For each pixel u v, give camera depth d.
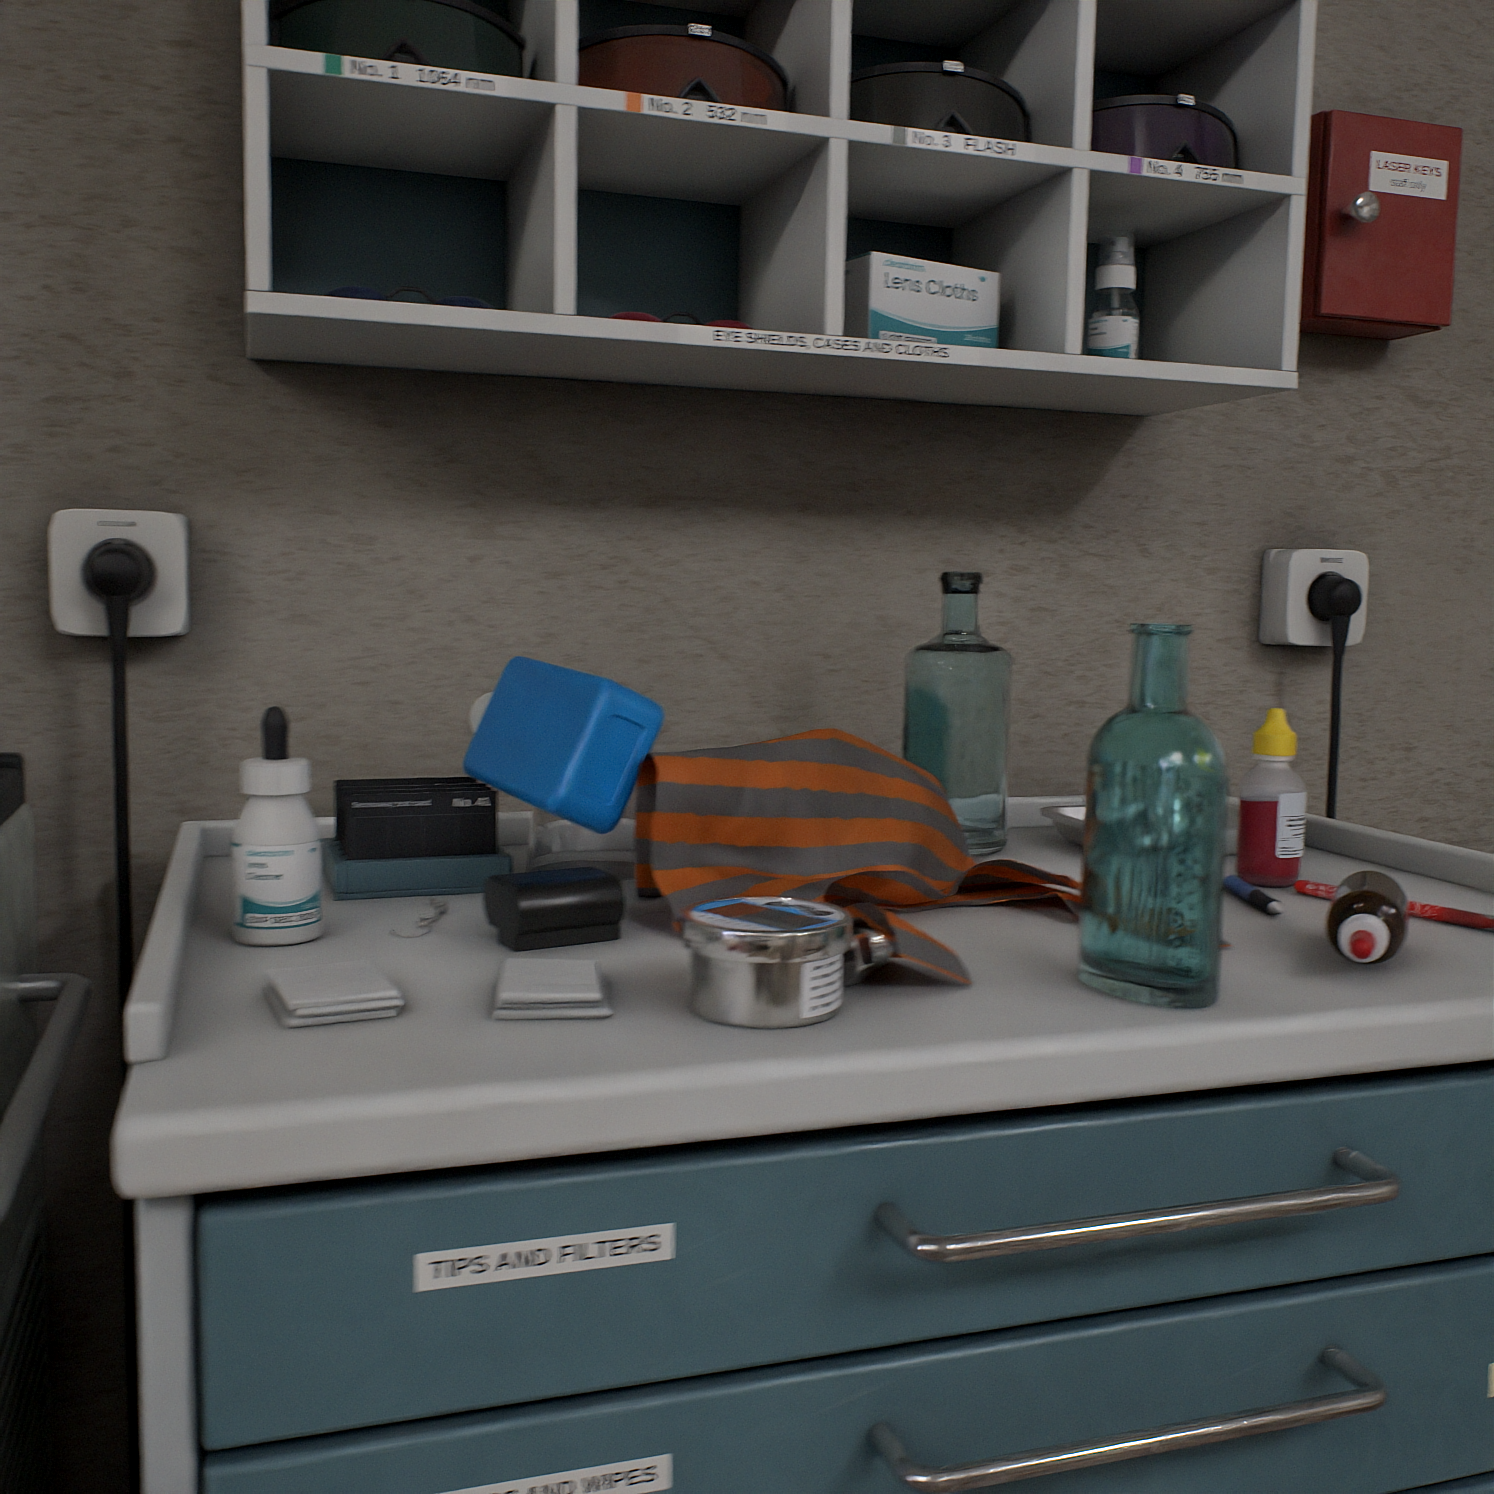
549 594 1.067
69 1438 1.022
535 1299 0.546
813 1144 0.580
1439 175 1.190
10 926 0.826
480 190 1.016
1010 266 1.042
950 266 0.987
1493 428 1.317
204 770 1.005
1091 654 1.212
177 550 0.952
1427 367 1.288
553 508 1.062
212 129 0.967
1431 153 1.186
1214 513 1.236
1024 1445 0.621
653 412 1.078
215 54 0.963
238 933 0.725
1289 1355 0.660
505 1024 0.602
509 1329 0.544
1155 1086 0.614
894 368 0.971
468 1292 0.538
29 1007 0.890
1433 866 0.960
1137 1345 0.634
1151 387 1.036
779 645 1.126
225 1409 0.515
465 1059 0.556
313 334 0.881
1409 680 1.317
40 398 0.951
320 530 1.013
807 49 0.942
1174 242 1.145
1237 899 0.881
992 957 0.729
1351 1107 0.657
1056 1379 0.622
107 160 0.949
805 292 0.951
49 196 0.941
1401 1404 0.684
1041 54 0.997
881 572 1.147
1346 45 1.229
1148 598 1.224
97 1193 1.012
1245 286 1.064
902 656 1.160
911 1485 0.566
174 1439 0.518
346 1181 0.724
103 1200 1.013
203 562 0.992
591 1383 0.557
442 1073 0.540
